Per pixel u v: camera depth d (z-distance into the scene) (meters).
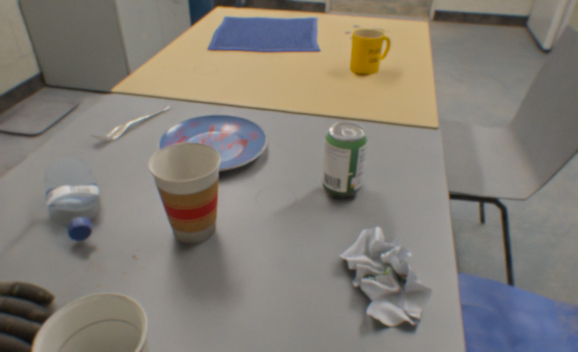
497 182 1.263
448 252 0.635
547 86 1.315
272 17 1.556
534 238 1.710
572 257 1.630
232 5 3.843
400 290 0.576
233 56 1.252
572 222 1.786
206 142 0.864
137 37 2.612
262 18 1.527
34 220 0.687
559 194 1.935
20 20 2.545
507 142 1.417
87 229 0.632
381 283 0.576
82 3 2.413
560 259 1.622
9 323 0.505
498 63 3.162
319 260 0.621
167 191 0.582
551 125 1.253
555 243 1.689
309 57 1.248
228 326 0.533
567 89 1.218
